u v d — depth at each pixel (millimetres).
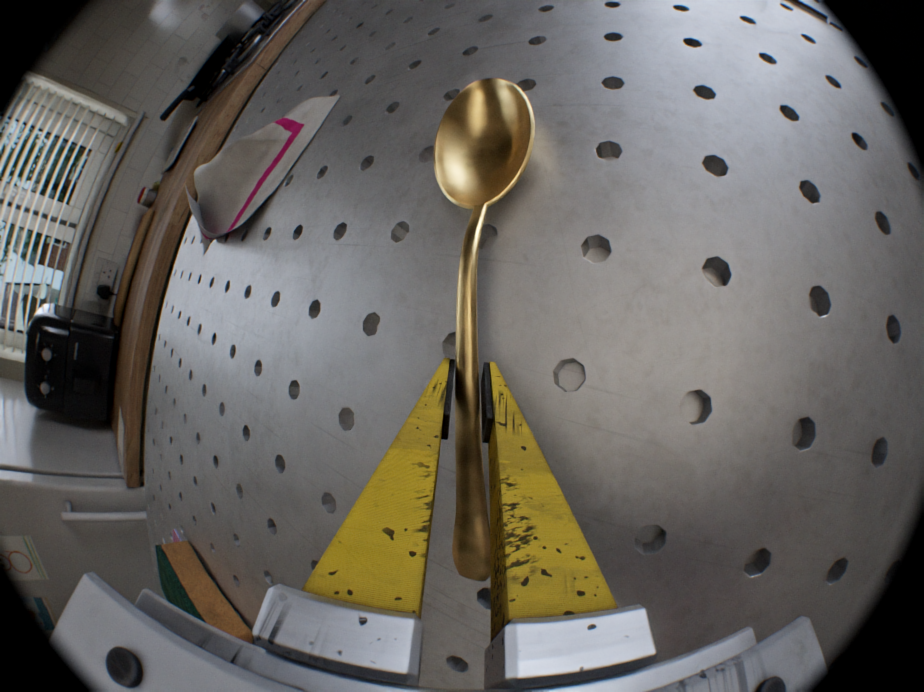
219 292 276
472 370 113
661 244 110
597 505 106
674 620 79
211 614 181
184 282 351
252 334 228
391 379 158
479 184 147
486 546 114
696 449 93
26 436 317
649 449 102
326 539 162
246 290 247
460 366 115
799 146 77
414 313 158
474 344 114
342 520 159
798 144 77
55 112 334
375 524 57
